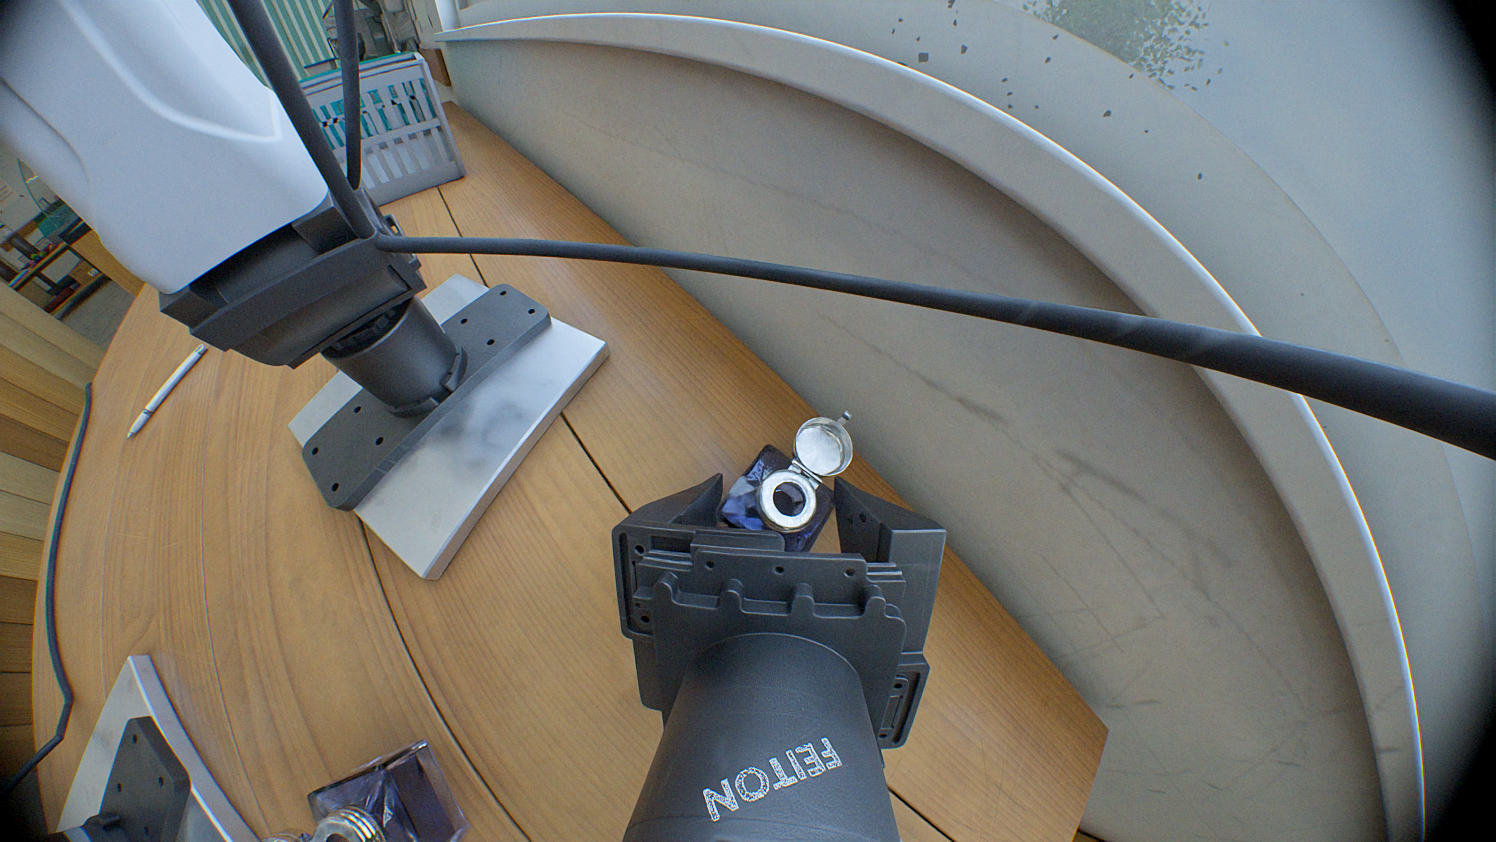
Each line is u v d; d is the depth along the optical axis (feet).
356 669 0.318
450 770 0.288
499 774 0.307
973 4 0.245
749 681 0.191
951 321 0.465
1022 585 0.589
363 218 0.208
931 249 0.426
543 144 1.239
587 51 0.659
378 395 0.436
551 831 0.277
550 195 1.137
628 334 0.803
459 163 1.100
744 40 0.334
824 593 0.251
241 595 0.283
